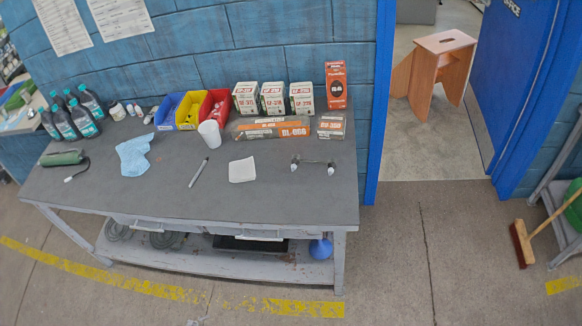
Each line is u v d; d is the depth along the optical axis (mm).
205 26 1111
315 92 1312
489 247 1567
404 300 1459
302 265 1463
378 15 1006
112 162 1189
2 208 2252
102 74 1315
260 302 1556
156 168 1130
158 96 1408
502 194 1732
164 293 1626
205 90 1334
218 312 1531
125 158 1132
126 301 1591
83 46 1187
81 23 1092
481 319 1288
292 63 1213
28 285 1642
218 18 1083
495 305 1319
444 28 3574
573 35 901
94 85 1371
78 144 1323
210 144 1144
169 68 1274
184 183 1059
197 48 1190
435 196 1884
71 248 1885
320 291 1565
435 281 1499
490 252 1544
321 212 913
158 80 1329
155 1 1031
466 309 1349
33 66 1276
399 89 2513
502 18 1574
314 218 902
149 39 1163
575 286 1216
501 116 1689
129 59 1244
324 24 1071
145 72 1297
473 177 1938
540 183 1574
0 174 2397
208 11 1062
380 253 1674
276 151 1115
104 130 1367
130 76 1318
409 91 2388
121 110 1387
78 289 1644
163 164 1140
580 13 808
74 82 1360
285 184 1005
